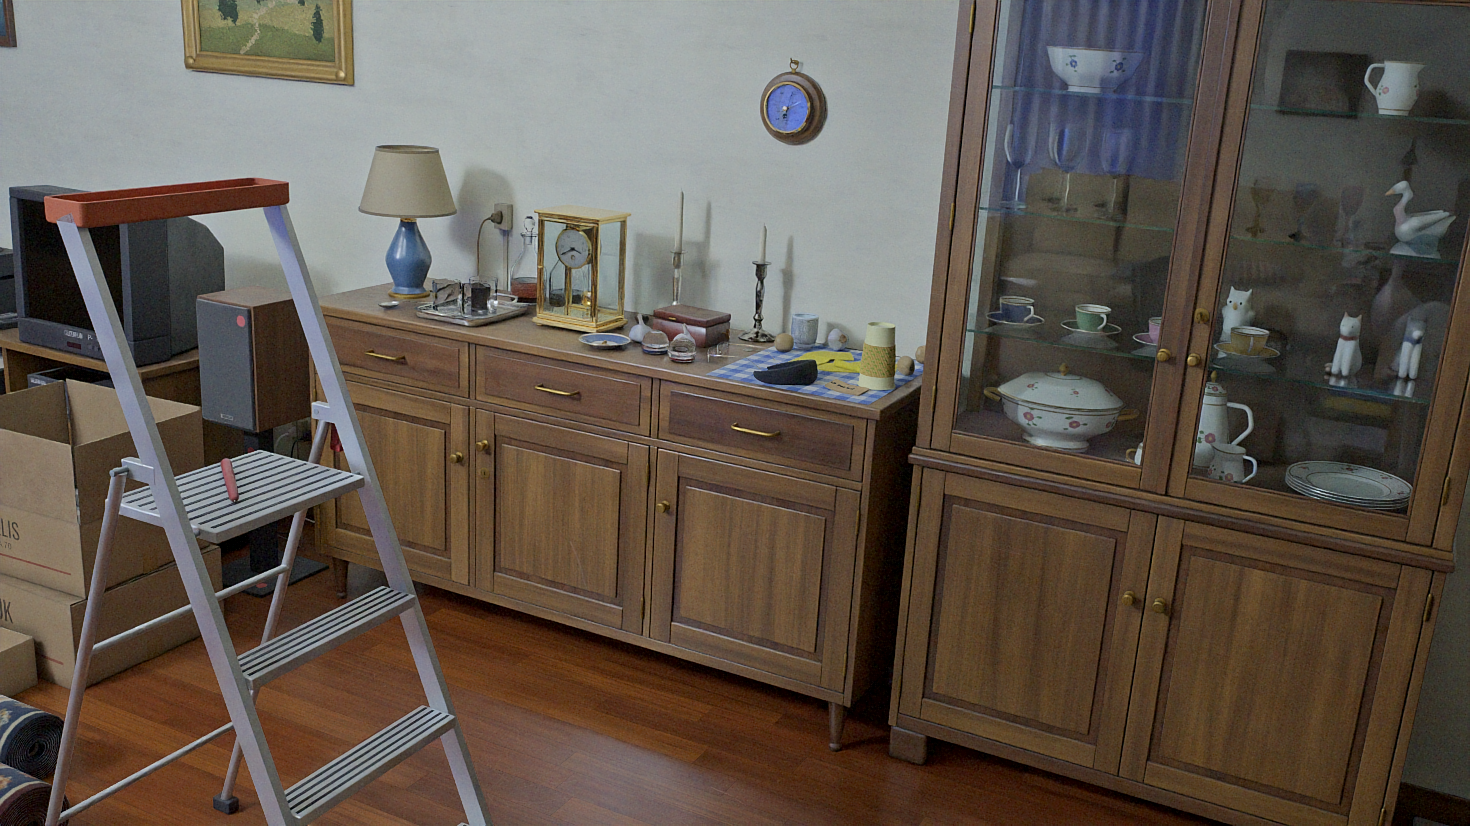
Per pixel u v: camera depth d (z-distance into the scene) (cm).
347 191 422.5
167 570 354.2
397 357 357.1
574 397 336.4
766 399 311.7
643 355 332.6
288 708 334.4
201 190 233.9
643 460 331.5
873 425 300.5
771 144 352.2
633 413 329.3
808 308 357.9
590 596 349.7
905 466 324.8
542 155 385.9
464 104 394.4
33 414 369.1
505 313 360.5
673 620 339.1
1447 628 302.7
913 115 332.8
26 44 475.4
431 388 357.8
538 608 358.0
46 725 296.8
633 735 331.3
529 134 386.3
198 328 384.4
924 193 336.0
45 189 390.0
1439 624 303.2
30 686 337.0
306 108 422.6
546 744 324.9
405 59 400.6
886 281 346.0
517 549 356.9
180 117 448.7
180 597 359.7
